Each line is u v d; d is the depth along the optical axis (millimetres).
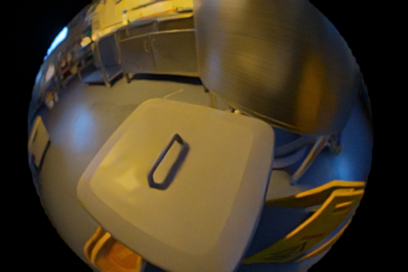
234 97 529
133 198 256
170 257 181
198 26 494
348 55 166
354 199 143
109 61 2292
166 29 1113
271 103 439
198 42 570
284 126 467
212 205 245
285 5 191
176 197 258
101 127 1281
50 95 1949
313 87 323
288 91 378
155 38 1220
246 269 484
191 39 1129
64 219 591
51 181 821
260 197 252
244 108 523
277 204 592
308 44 243
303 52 270
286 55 307
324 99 330
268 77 387
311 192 276
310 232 242
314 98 345
